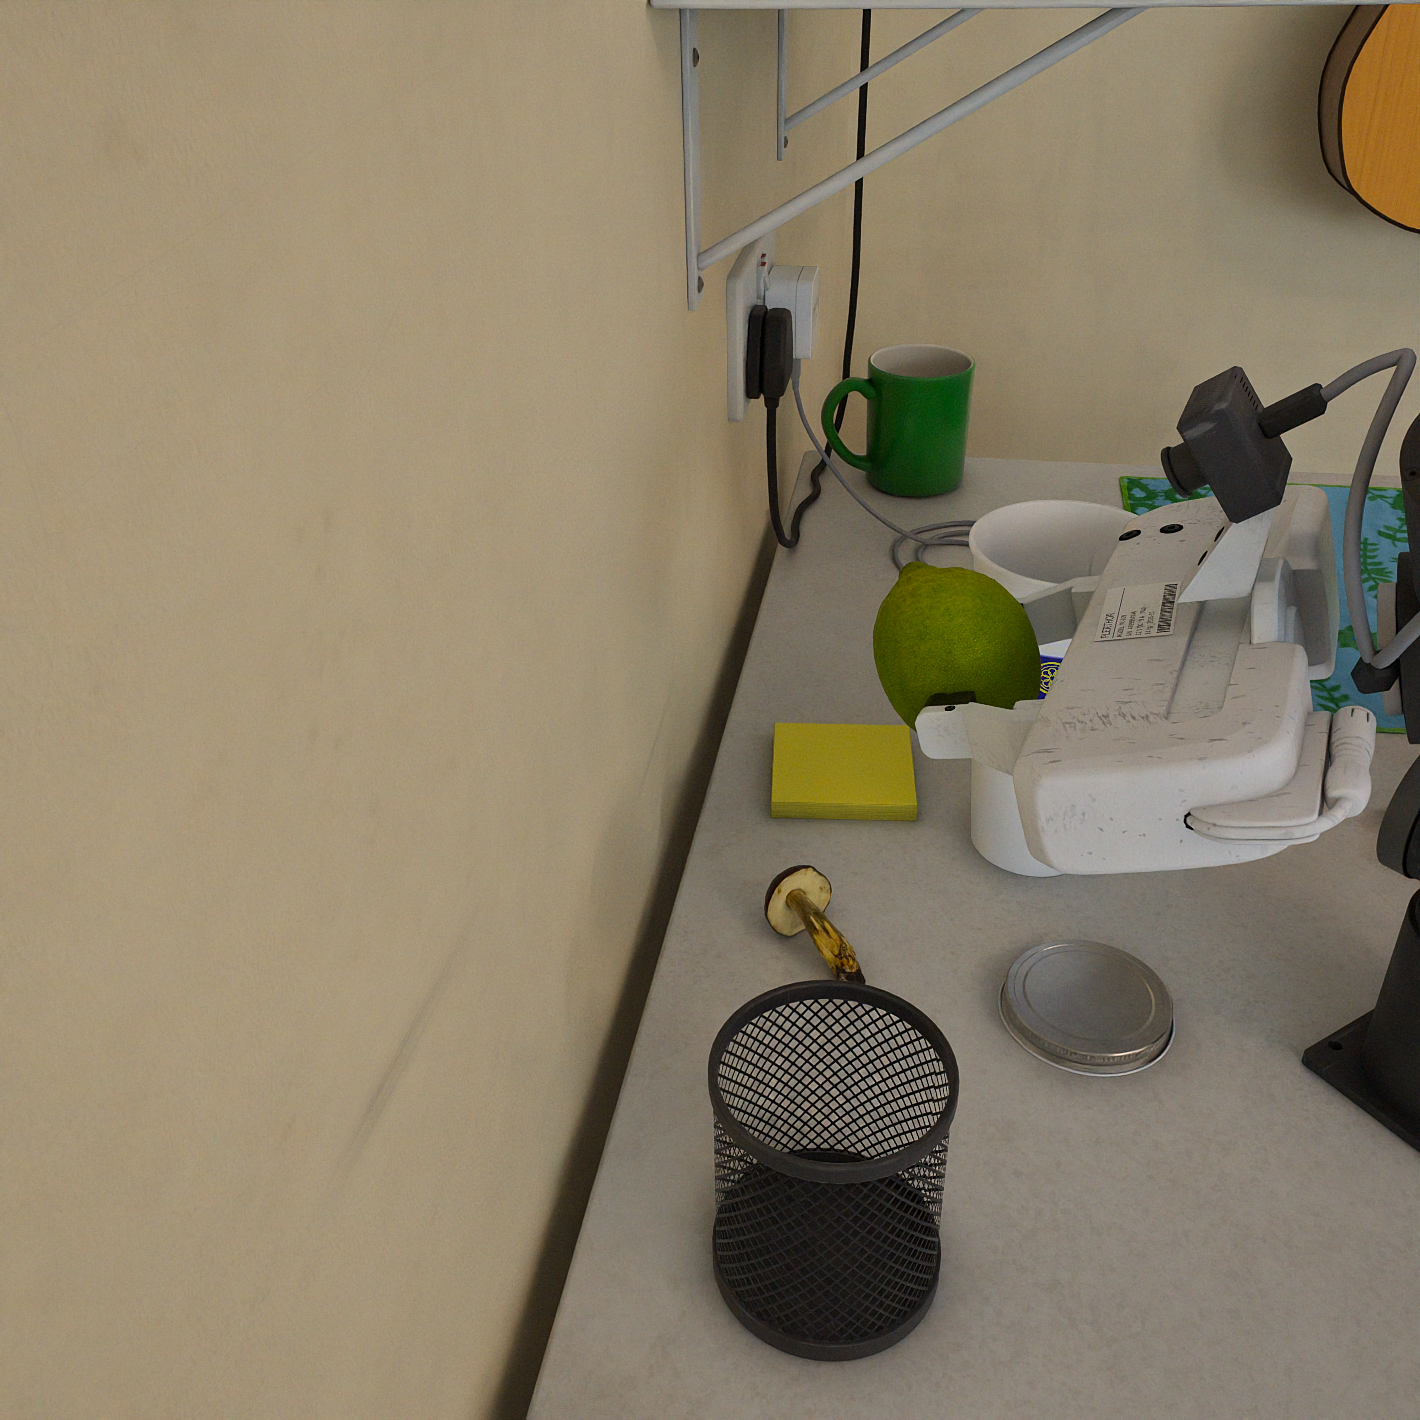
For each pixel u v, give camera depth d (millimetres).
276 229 266
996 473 1107
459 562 381
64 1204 222
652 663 661
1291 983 627
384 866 344
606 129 503
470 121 365
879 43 1461
